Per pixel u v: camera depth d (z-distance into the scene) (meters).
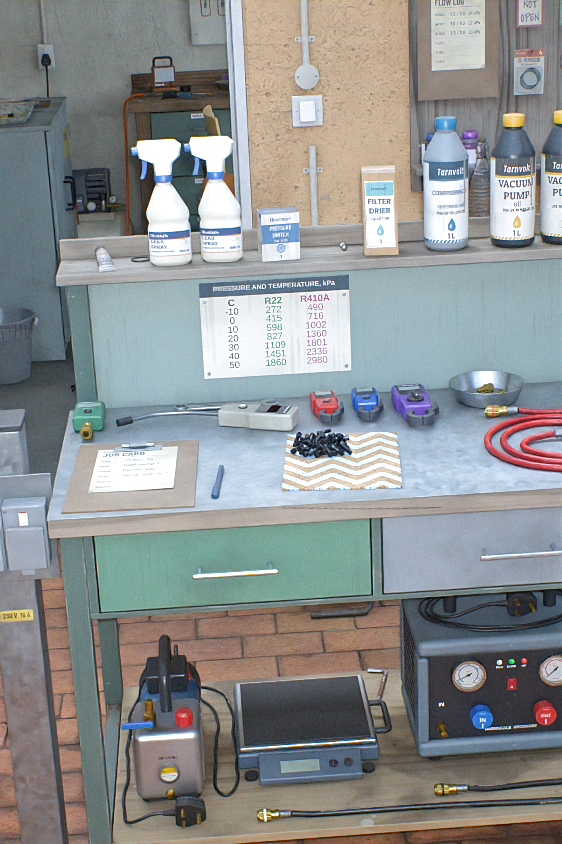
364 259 2.893
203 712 3.192
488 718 2.916
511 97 4.252
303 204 4.336
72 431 2.929
